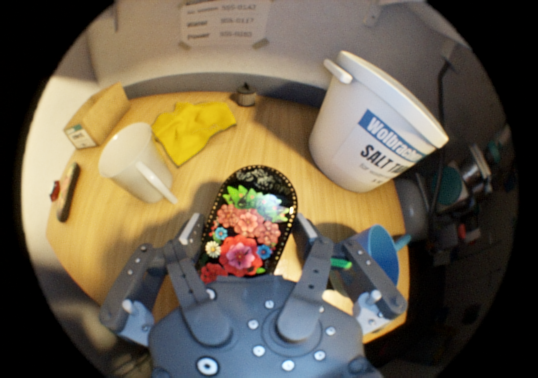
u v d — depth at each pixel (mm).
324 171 252
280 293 53
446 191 227
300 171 251
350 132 165
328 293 170
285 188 108
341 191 248
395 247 160
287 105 342
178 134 228
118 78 218
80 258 100
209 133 239
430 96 213
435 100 212
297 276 177
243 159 243
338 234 211
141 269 51
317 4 117
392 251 162
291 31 195
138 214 172
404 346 599
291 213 106
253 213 103
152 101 294
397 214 251
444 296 805
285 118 313
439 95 152
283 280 60
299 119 321
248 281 59
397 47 145
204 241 102
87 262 105
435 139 92
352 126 158
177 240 76
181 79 282
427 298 911
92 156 189
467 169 149
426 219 301
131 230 159
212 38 205
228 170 230
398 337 693
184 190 203
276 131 287
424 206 301
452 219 299
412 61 156
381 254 175
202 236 105
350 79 116
